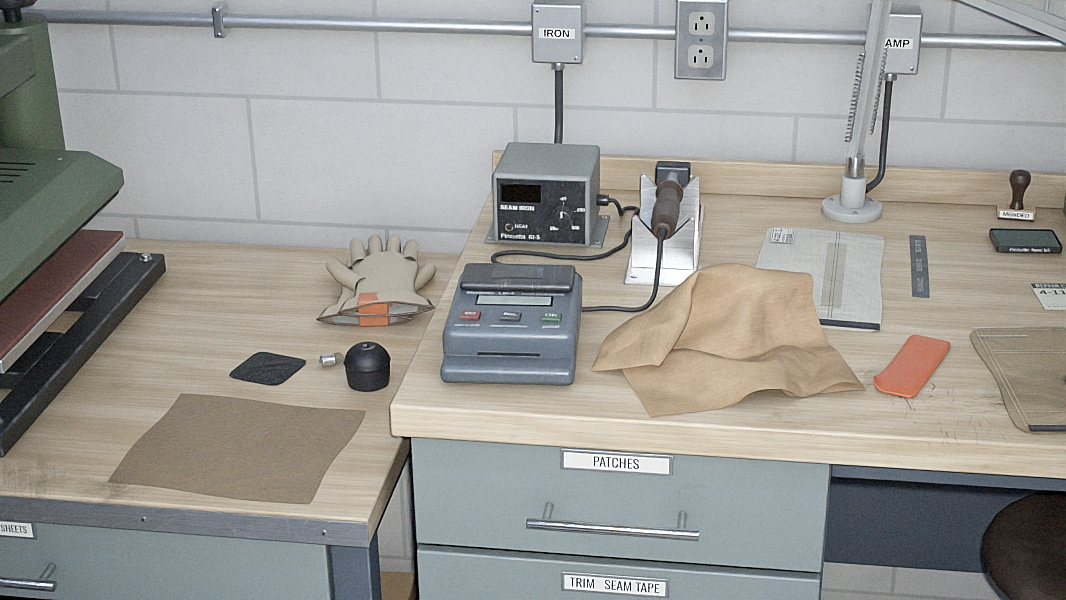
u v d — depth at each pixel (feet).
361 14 7.346
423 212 7.736
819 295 6.300
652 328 5.757
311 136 7.651
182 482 5.827
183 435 6.143
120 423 6.244
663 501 5.657
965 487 7.716
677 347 5.911
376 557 5.905
